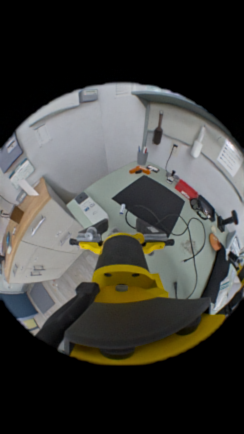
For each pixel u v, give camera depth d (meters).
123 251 0.068
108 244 0.084
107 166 0.951
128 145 0.523
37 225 0.267
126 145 0.534
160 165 0.516
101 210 0.300
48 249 0.447
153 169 0.467
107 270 0.051
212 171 0.223
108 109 0.191
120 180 0.428
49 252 0.469
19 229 0.205
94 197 0.380
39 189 0.311
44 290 0.698
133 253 0.068
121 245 0.076
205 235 0.285
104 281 0.056
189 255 0.262
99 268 0.057
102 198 0.376
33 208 0.251
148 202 0.359
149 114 0.158
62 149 0.378
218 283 0.142
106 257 0.065
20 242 0.205
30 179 0.314
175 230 0.309
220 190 0.245
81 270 0.948
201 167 0.275
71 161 0.544
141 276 0.052
